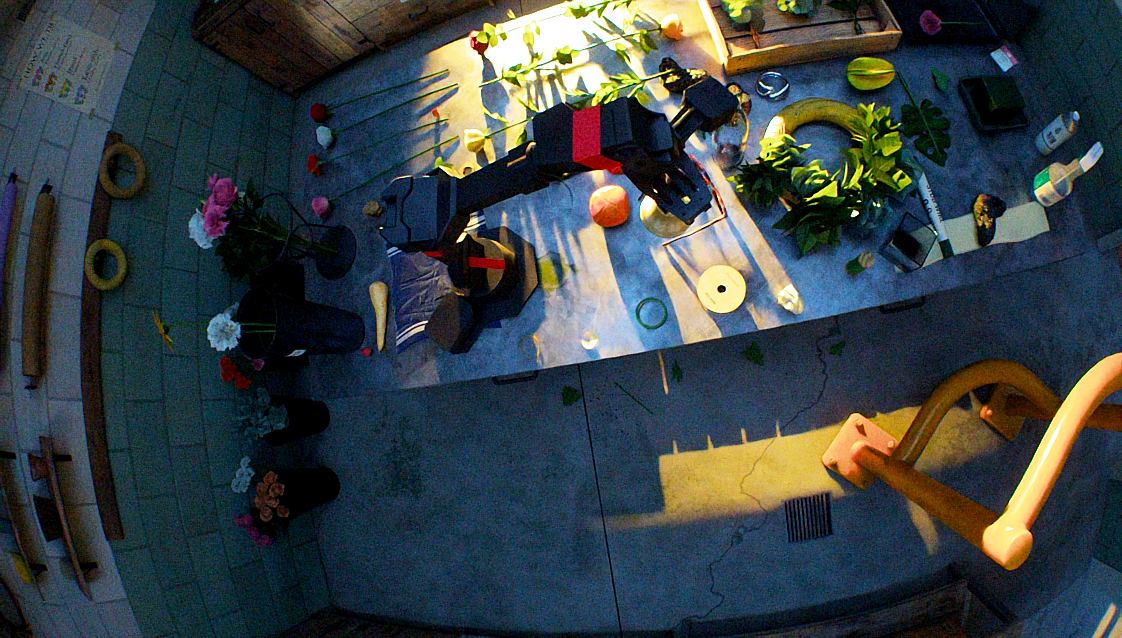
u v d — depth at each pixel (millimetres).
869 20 842
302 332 882
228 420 1822
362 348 1072
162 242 1618
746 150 896
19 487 645
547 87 1042
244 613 1534
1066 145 1304
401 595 1960
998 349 1383
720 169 907
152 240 1565
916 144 788
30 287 862
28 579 375
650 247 929
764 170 804
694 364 1737
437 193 563
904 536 1407
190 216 1785
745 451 1641
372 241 1127
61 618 515
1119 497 846
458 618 1866
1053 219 671
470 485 1928
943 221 762
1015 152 714
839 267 819
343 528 2094
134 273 1458
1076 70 999
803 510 1556
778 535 1559
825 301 820
